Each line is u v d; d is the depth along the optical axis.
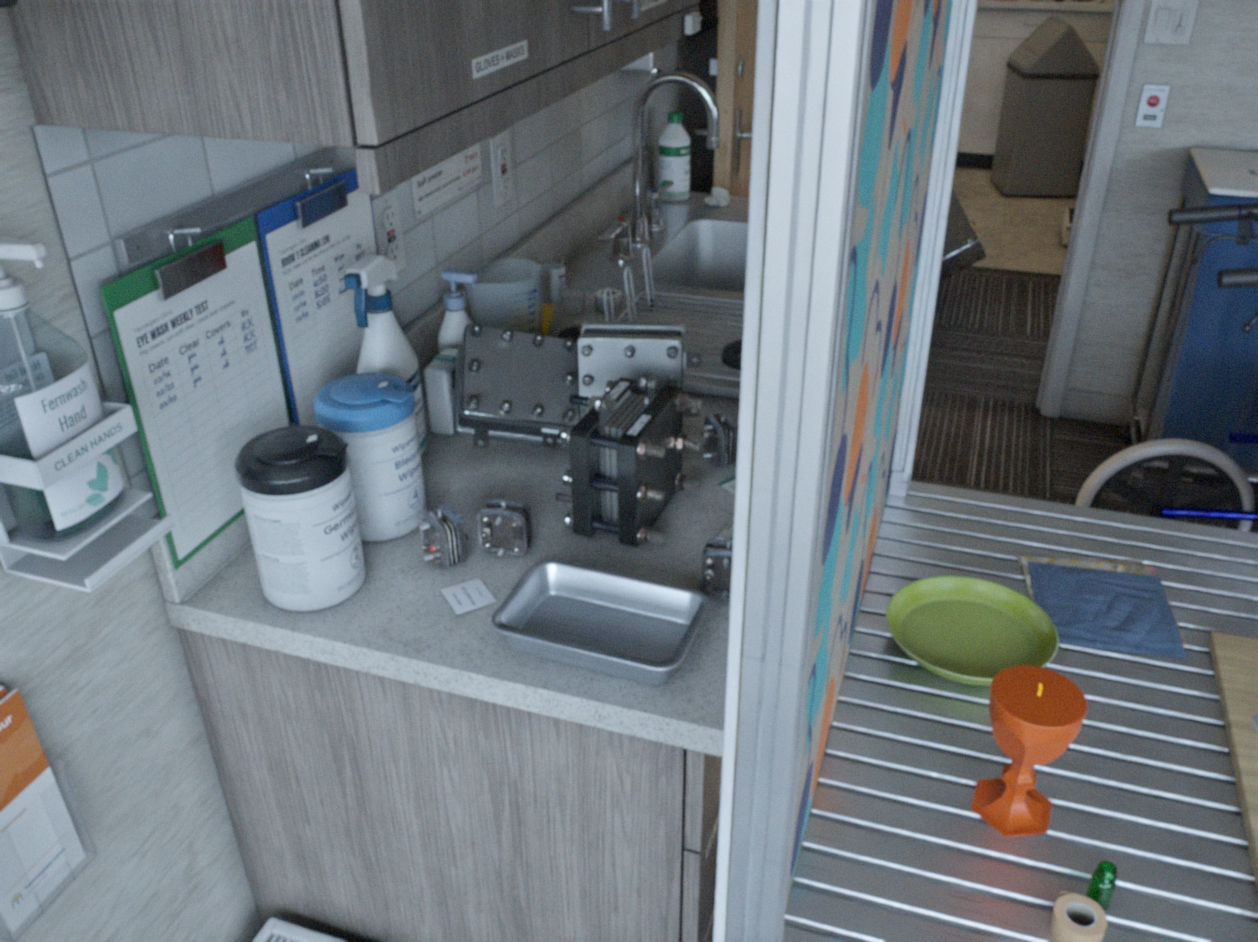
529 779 1.107
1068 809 1.119
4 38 0.865
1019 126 5.443
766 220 0.405
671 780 1.039
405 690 1.103
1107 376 3.363
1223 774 1.147
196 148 1.093
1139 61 2.921
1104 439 3.338
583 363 1.387
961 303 4.338
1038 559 1.493
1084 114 5.390
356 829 1.252
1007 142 5.583
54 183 0.933
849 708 1.244
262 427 1.233
